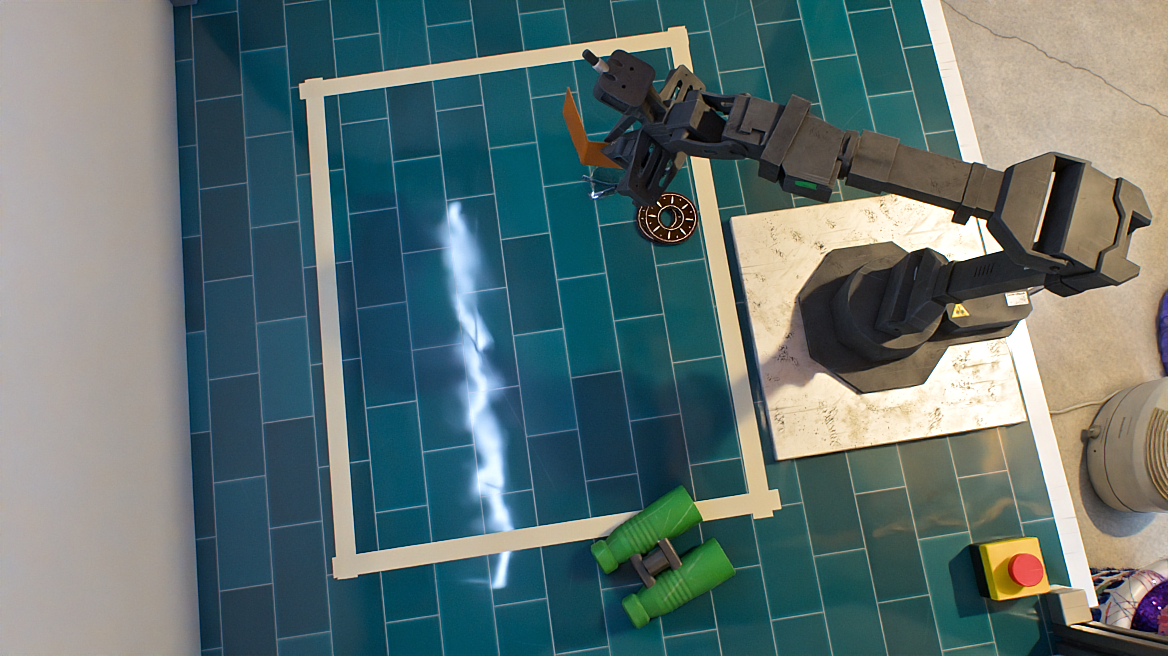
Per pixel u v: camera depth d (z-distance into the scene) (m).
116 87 1.076
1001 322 1.113
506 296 1.186
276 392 1.157
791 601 1.098
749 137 0.773
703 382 1.160
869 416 1.133
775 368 1.147
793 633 1.090
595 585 1.102
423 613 1.095
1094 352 2.052
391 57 1.266
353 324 1.177
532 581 1.103
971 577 1.105
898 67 1.264
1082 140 2.172
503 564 1.108
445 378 1.161
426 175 1.225
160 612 1.000
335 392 1.156
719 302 1.185
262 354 1.168
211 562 1.108
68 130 0.953
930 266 0.989
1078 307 2.076
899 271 1.047
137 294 1.056
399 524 1.119
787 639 1.088
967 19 2.247
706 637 1.089
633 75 0.799
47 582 0.805
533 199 1.217
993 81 2.208
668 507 1.074
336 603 1.097
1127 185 0.735
